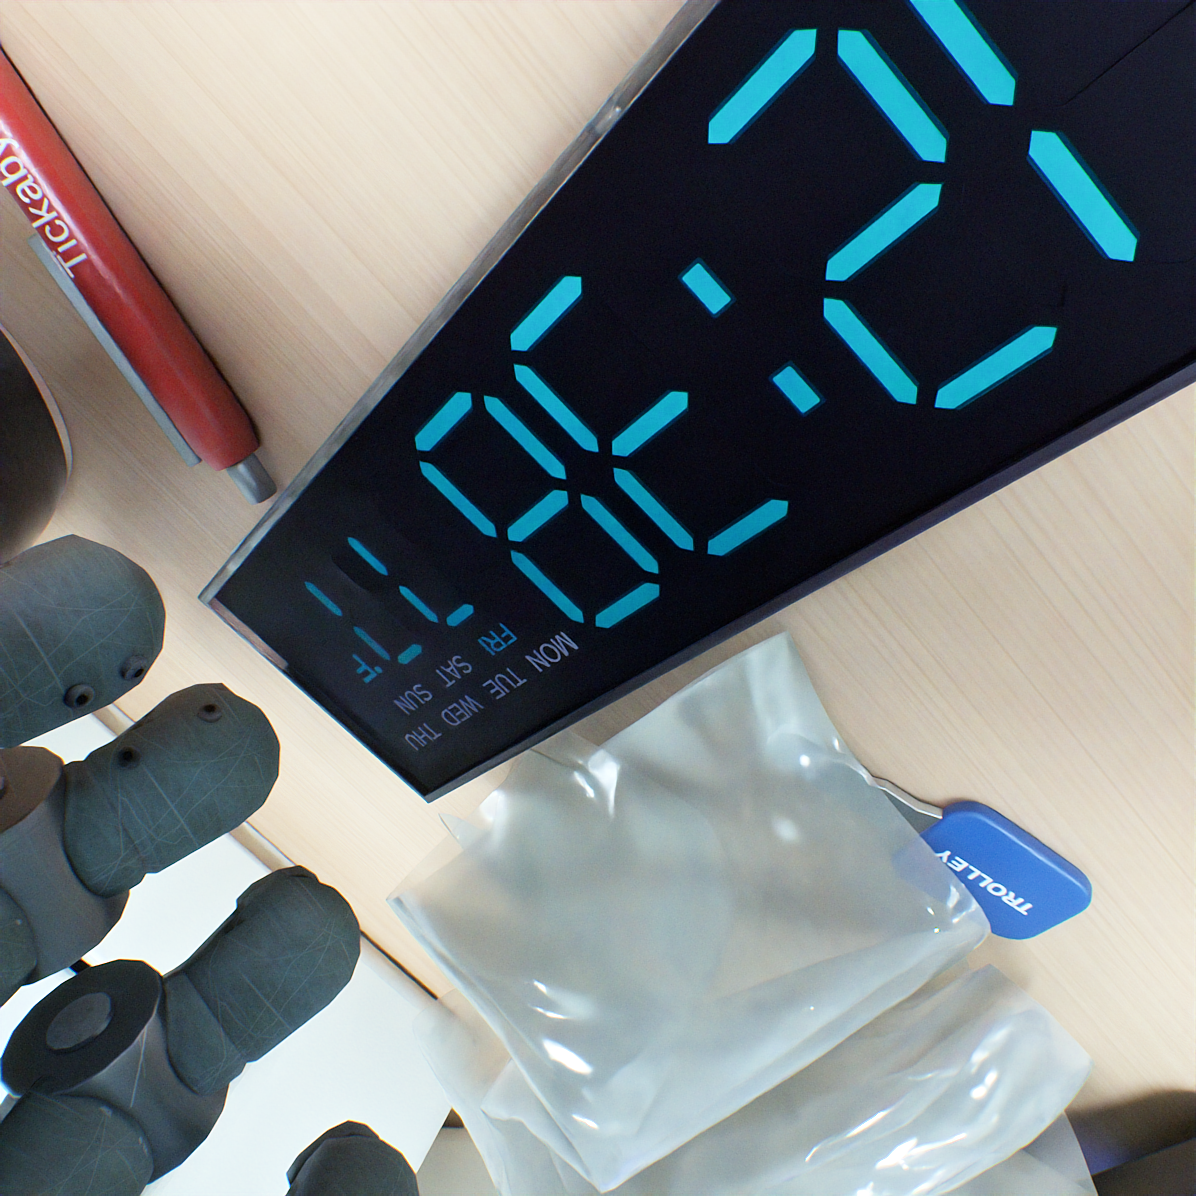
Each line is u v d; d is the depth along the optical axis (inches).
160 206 5.91
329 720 8.59
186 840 4.27
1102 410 3.63
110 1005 4.18
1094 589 5.06
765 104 3.49
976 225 3.47
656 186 3.82
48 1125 3.80
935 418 3.94
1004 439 3.88
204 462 7.17
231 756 4.31
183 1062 4.17
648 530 4.85
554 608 5.43
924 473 4.10
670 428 4.45
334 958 4.52
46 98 5.76
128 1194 3.95
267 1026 4.36
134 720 9.99
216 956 4.34
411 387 4.87
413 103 4.91
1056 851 6.24
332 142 5.21
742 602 4.88
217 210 5.77
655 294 4.09
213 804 4.28
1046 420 3.77
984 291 3.58
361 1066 10.18
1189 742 5.39
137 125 5.63
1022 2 3.04
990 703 5.75
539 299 4.31
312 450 6.66
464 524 5.31
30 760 4.13
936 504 4.12
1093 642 5.25
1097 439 4.60
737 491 4.51
